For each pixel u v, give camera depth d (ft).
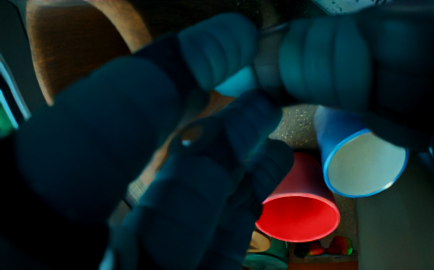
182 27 0.201
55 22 0.218
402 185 0.443
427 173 0.376
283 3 0.498
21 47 0.415
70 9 0.222
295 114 0.697
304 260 1.312
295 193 0.515
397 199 0.430
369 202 0.578
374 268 0.369
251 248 0.819
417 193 0.363
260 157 0.193
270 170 0.182
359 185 0.457
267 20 0.550
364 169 0.489
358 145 0.583
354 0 0.266
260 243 0.765
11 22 0.362
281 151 0.192
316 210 0.688
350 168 0.531
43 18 0.192
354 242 0.968
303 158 0.708
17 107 0.474
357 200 0.694
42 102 0.498
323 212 0.638
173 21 0.187
